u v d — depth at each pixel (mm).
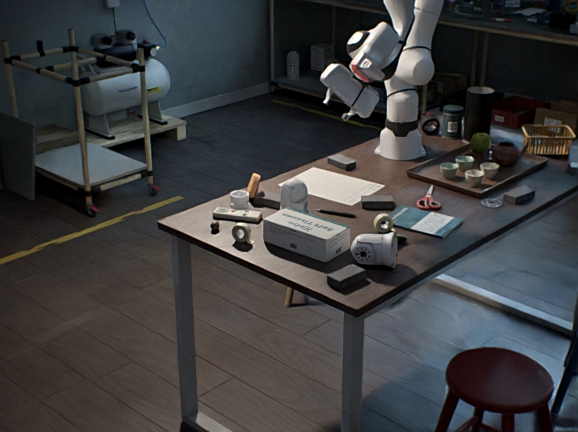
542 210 2890
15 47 5102
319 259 2504
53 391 3203
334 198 2919
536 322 3645
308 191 2974
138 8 5640
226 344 3482
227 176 5123
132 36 5321
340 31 7006
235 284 3931
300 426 3017
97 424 3029
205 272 4034
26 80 5208
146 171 4787
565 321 3604
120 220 4552
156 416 3067
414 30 3097
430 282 3957
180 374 2964
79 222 4529
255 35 6454
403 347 3468
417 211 2806
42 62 5251
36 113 5315
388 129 3249
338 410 3099
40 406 3123
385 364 3360
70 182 4615
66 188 4943
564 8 5604
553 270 4071
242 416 3066
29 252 4214
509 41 6031
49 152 4989
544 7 5639
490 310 3735
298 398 3161
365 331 3574
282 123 6025
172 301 3791
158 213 4637
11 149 4835
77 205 4728
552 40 5000
